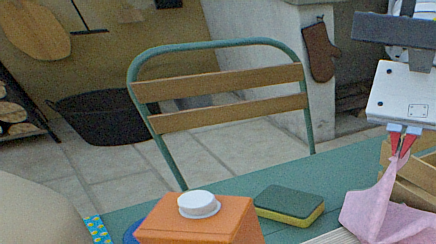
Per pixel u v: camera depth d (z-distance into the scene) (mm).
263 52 1870
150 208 568
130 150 1939
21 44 1793
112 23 1975
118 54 2093
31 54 1841
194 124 818
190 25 2187
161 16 2075
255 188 620
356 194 563
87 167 1806
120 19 1915
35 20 1758
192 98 2107
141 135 1976
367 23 319
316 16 1529
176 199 308
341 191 626
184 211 290
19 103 1750
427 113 399
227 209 302
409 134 414
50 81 2012
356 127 2184
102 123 1823
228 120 850
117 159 1871
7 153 1860
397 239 478
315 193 618
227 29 2041
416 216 514
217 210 299
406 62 396
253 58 1992
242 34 1937
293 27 1551
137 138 1977
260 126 2209
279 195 561
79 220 382
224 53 2254
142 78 2253
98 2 1881
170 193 314
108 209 1585
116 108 2057
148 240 280
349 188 634
